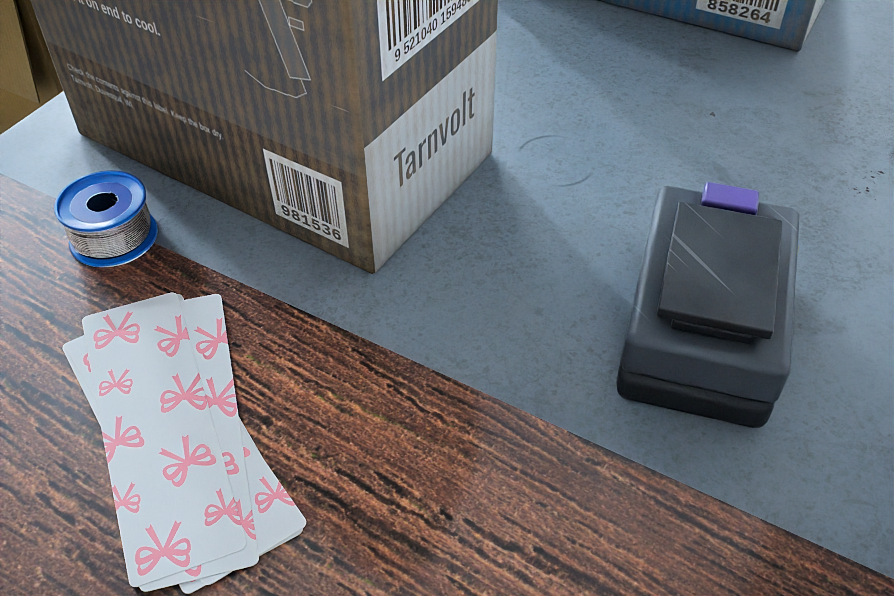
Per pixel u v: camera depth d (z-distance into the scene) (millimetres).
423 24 459
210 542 410
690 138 606
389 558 408
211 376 473
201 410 458
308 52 435
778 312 438
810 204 562
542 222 553
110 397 464
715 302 426
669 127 614
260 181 526
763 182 576
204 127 523
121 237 521
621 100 634
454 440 449
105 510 425
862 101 631
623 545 411
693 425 455
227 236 548
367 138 458
